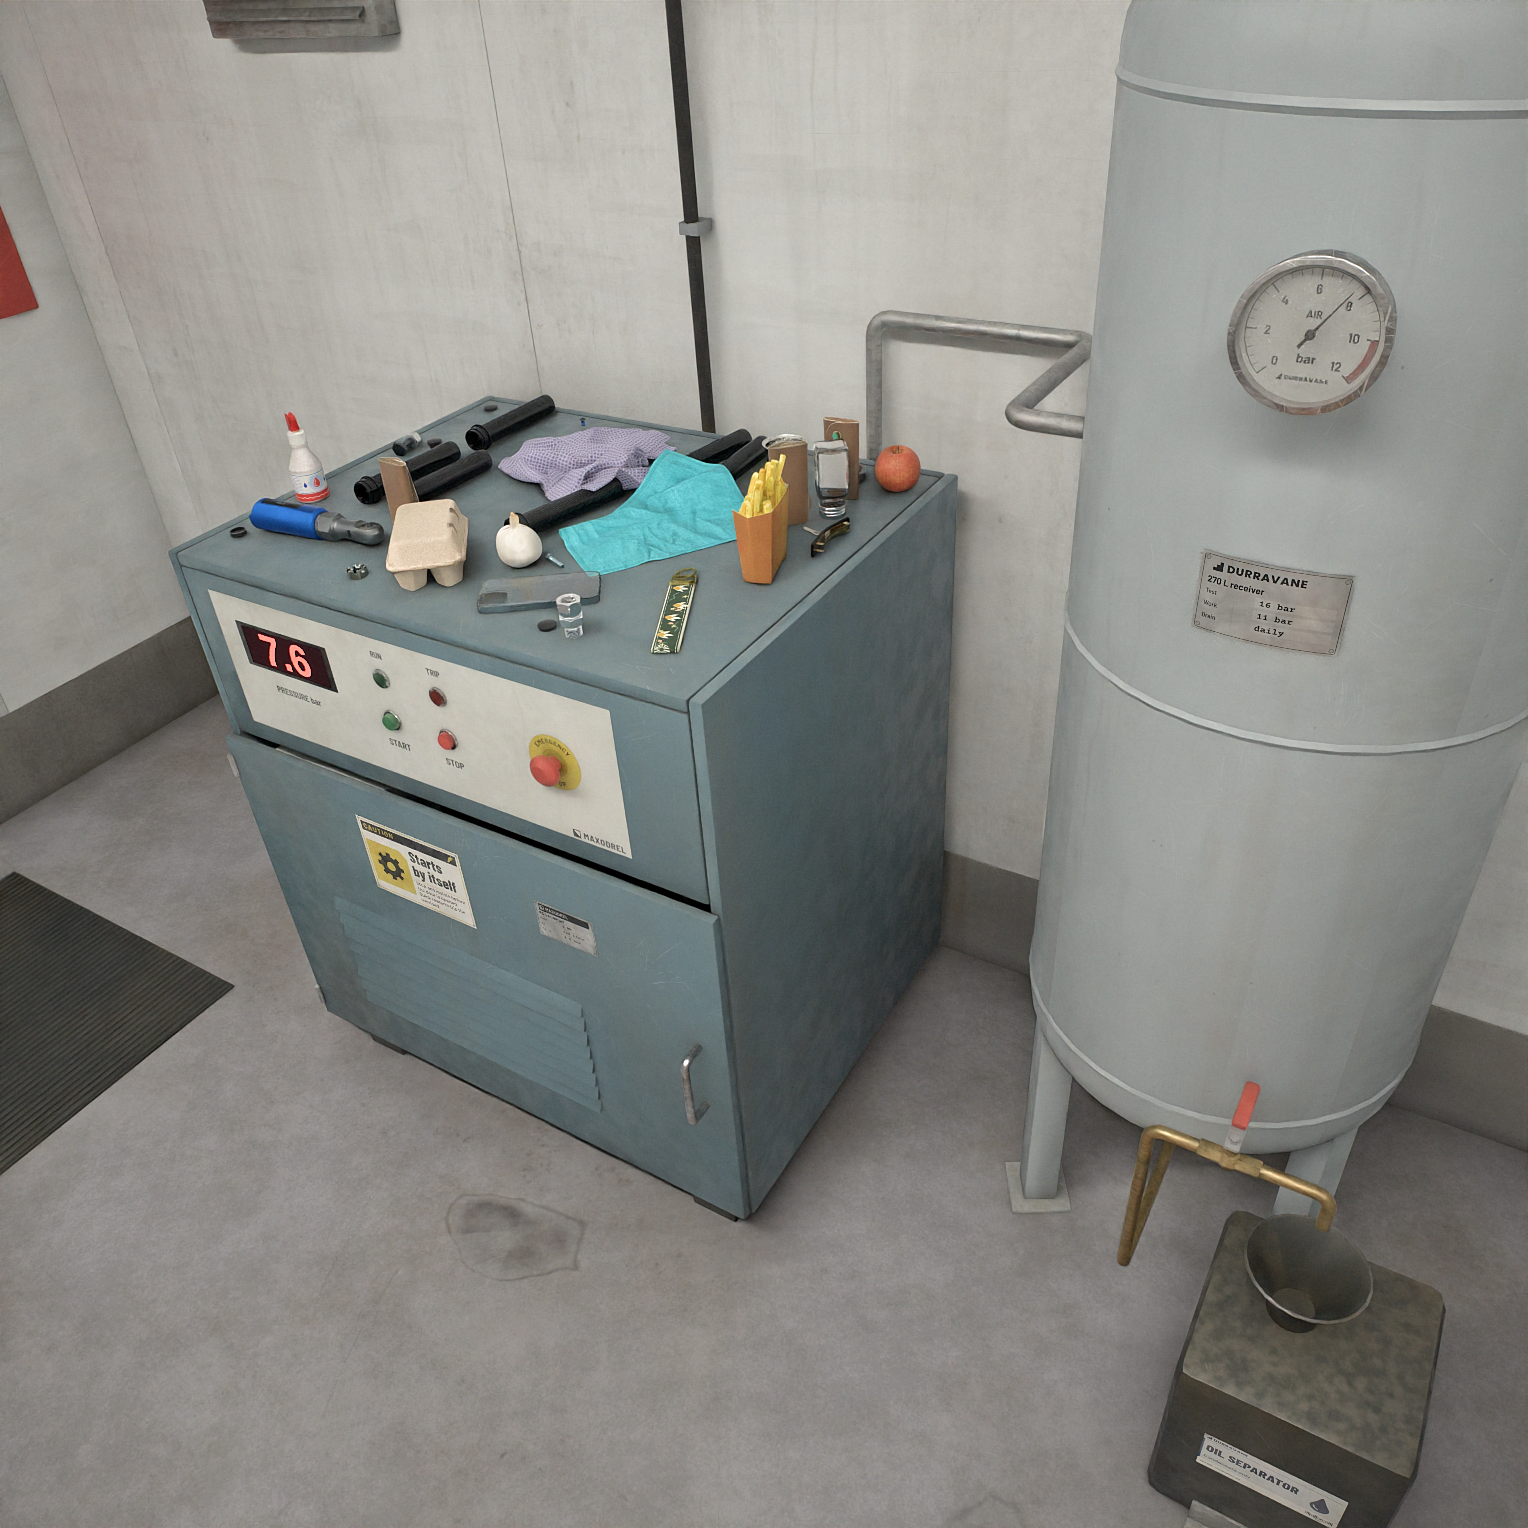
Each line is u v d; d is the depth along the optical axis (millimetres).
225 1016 2367
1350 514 1031
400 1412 1726
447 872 1750
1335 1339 1432
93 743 3065
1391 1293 1474
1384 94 862
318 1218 1990
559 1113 1971
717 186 1805
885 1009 2144
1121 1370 1719
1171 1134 1407
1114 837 1366
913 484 1731
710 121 1757
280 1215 1999
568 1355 1781
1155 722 1246
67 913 2632
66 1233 1992
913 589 1748
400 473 1637
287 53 2086
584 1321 1822
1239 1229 1555
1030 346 1690
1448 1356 1707
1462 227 890
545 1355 1783
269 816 1946
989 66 1527
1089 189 1543
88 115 2426
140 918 2613
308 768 1805
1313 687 1130
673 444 1936
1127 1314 1784
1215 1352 1428
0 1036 2349
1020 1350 1750
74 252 2682
